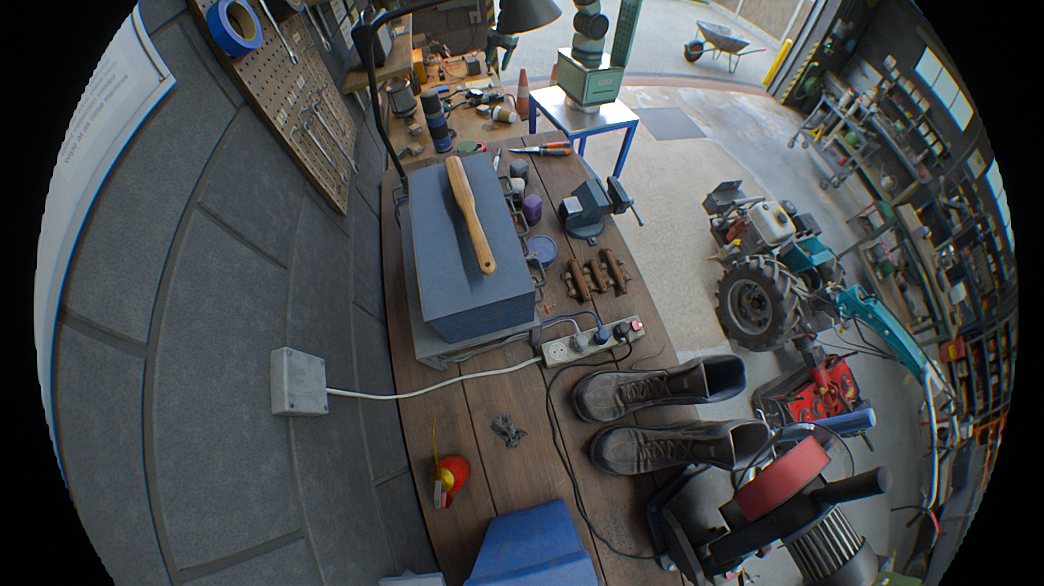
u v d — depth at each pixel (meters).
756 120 2.511
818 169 2.262
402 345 0.691
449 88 1.266
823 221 1.951
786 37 3.705
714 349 1.536
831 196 2.102
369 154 0.871
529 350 0.685
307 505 0.272
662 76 2.742
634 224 1.857
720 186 1.545
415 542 0.491
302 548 0.227
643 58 2.943
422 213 0.458
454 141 1.083
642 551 0.507
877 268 1.433
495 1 4.116
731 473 0.522
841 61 1.841
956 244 0.893
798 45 1.999
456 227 0.445
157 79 0.092
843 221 1.975
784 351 1.514
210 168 0.221
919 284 1.574
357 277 0.635
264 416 0.261
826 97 1.608
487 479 0.580
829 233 1.900
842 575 0.146
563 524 0.421
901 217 1.055
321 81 0.492
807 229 1.197
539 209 0.761
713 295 1.664
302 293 0.406
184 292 0.179
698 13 4.589
